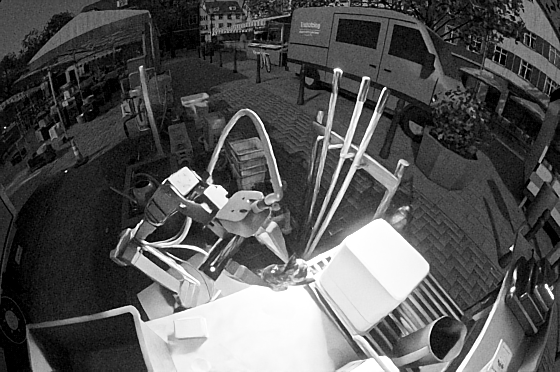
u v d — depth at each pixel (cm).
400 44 282.0
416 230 184.3
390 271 41.8
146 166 189.3
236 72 723.1
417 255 44.7
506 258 132.4
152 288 73.4
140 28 427.8
